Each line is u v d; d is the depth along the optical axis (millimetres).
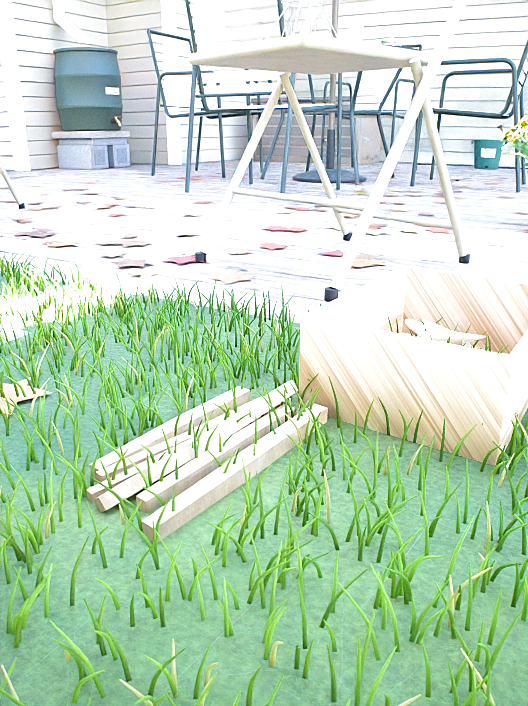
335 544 428
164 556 424
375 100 4350
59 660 337
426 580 401
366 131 5241
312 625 364
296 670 332
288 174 4057
